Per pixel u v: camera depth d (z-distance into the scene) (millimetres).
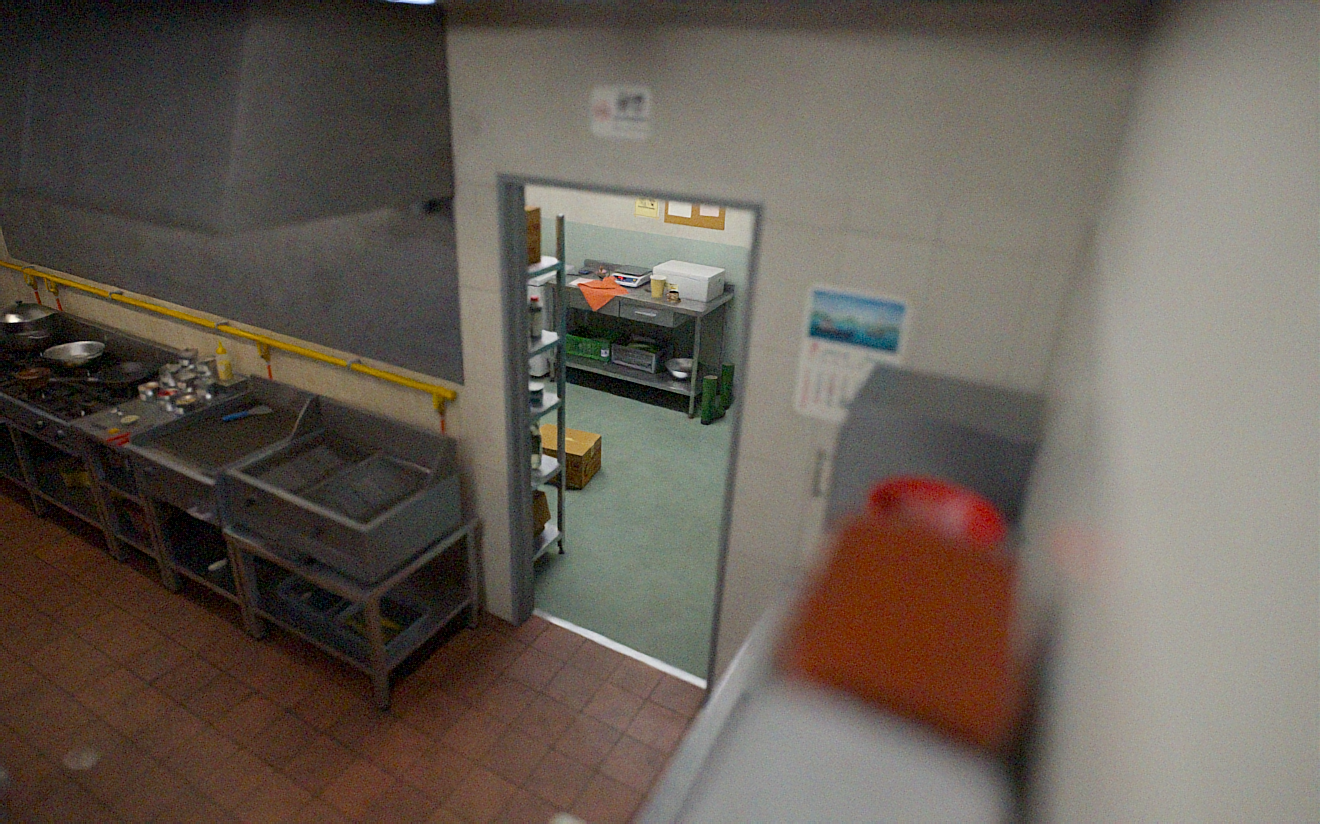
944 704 637
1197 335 486
